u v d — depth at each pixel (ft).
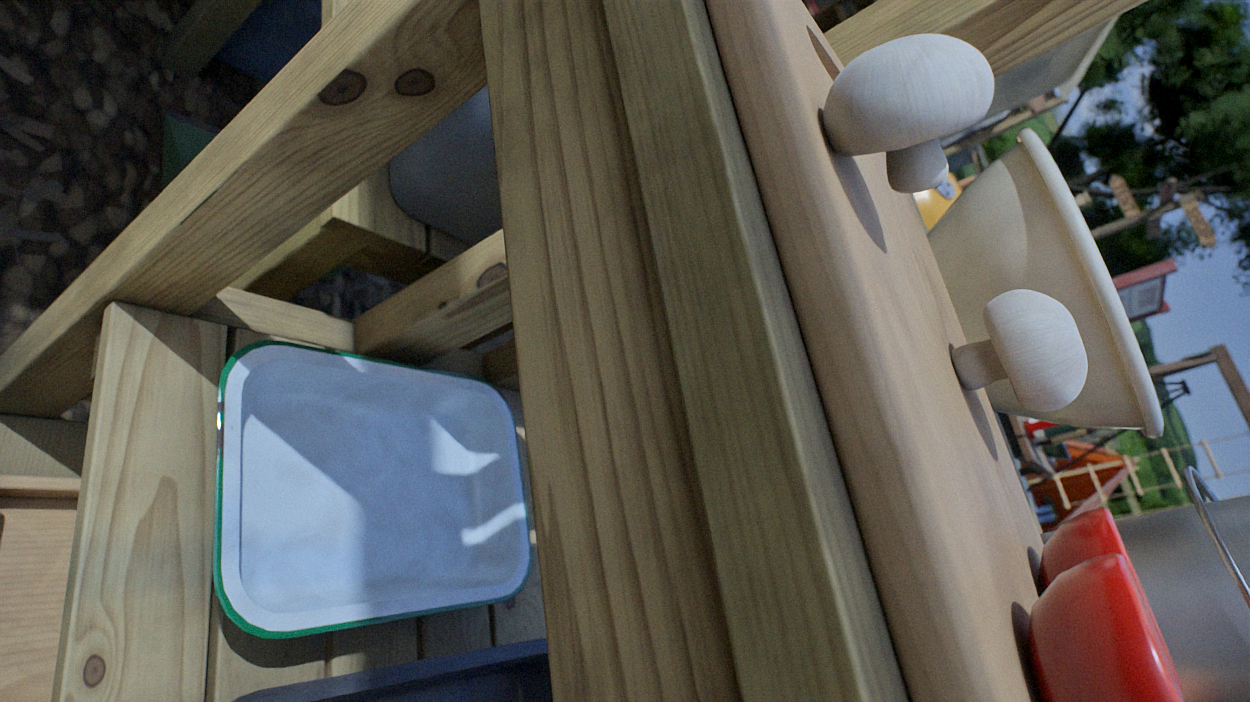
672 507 0.592
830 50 1.006
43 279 2.536
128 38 3.131
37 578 2.026
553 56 0.820
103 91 2.955
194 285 1.619
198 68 3.248
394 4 1.039
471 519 2.251
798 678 0.461
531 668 2.136
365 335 2.147
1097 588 0.556
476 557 2.208
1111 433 30.101
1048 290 1.154
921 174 0.687
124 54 3.089
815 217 0.591
